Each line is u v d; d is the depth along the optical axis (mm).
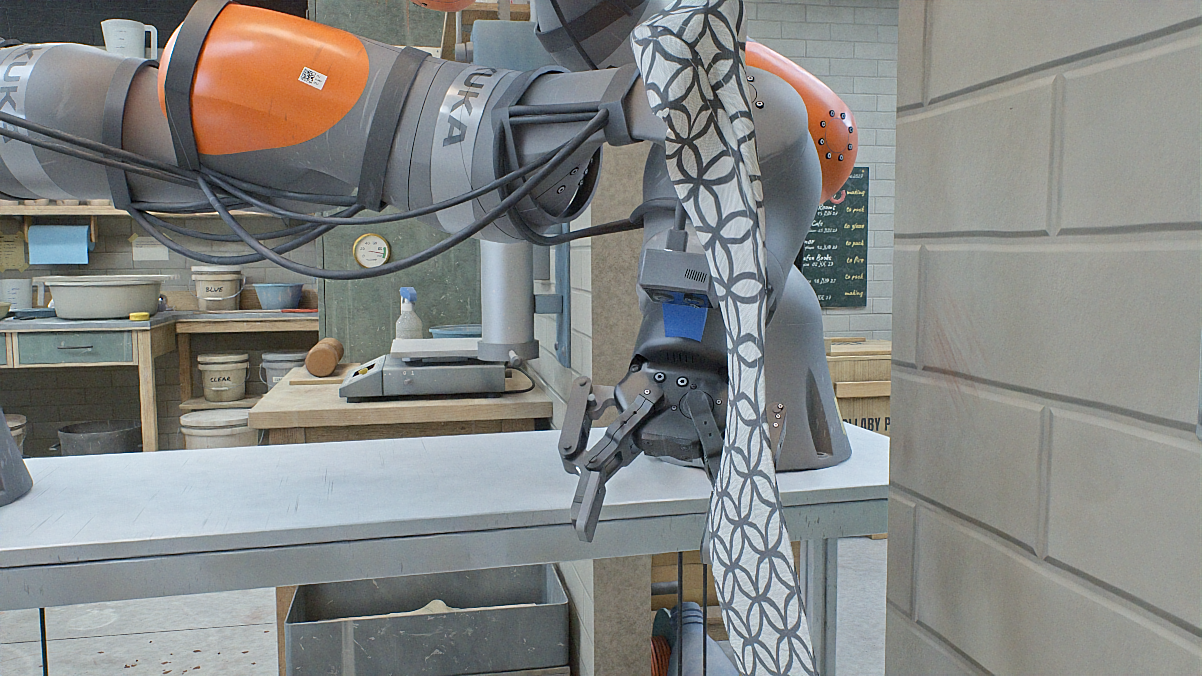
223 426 3760
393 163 716
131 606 3031
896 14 4204
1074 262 419
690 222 637
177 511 891
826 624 1366
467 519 876
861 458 1097
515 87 698
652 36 440
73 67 794
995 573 482
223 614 2959
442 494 947
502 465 1073
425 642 1690
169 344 4133
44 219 4176
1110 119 395
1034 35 442
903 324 566
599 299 1564
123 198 832
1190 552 359
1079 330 417
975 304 493
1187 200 357
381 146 709
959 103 503
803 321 1064
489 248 1767
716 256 455
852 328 4292
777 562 442
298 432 1973
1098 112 402
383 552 862
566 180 709
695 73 437
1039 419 445
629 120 650
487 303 1781
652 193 682
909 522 565
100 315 3692
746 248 444
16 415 3911
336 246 2664
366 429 2007
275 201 820
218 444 3769
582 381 614
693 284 542
